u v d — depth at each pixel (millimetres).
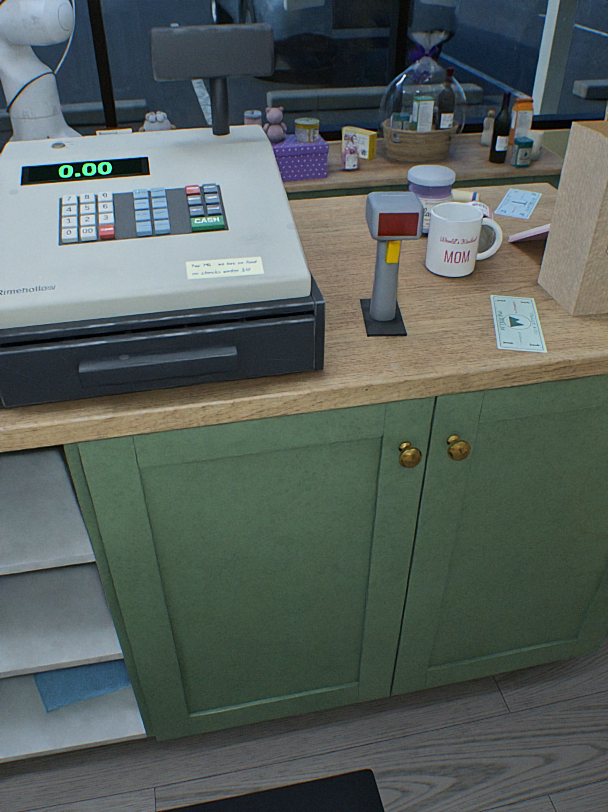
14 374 786
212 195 890
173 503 971
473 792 1349
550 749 1416
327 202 1373
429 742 1432
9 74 1392
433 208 1091
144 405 840
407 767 1391
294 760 1404
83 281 795
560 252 1032
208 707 1310
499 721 1467
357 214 1323
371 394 887
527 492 1117
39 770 1382
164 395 856
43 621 1238
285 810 1314
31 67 1407
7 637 1210
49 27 1315
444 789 1354
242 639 1199
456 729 1454
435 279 1105
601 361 936
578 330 980
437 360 918
